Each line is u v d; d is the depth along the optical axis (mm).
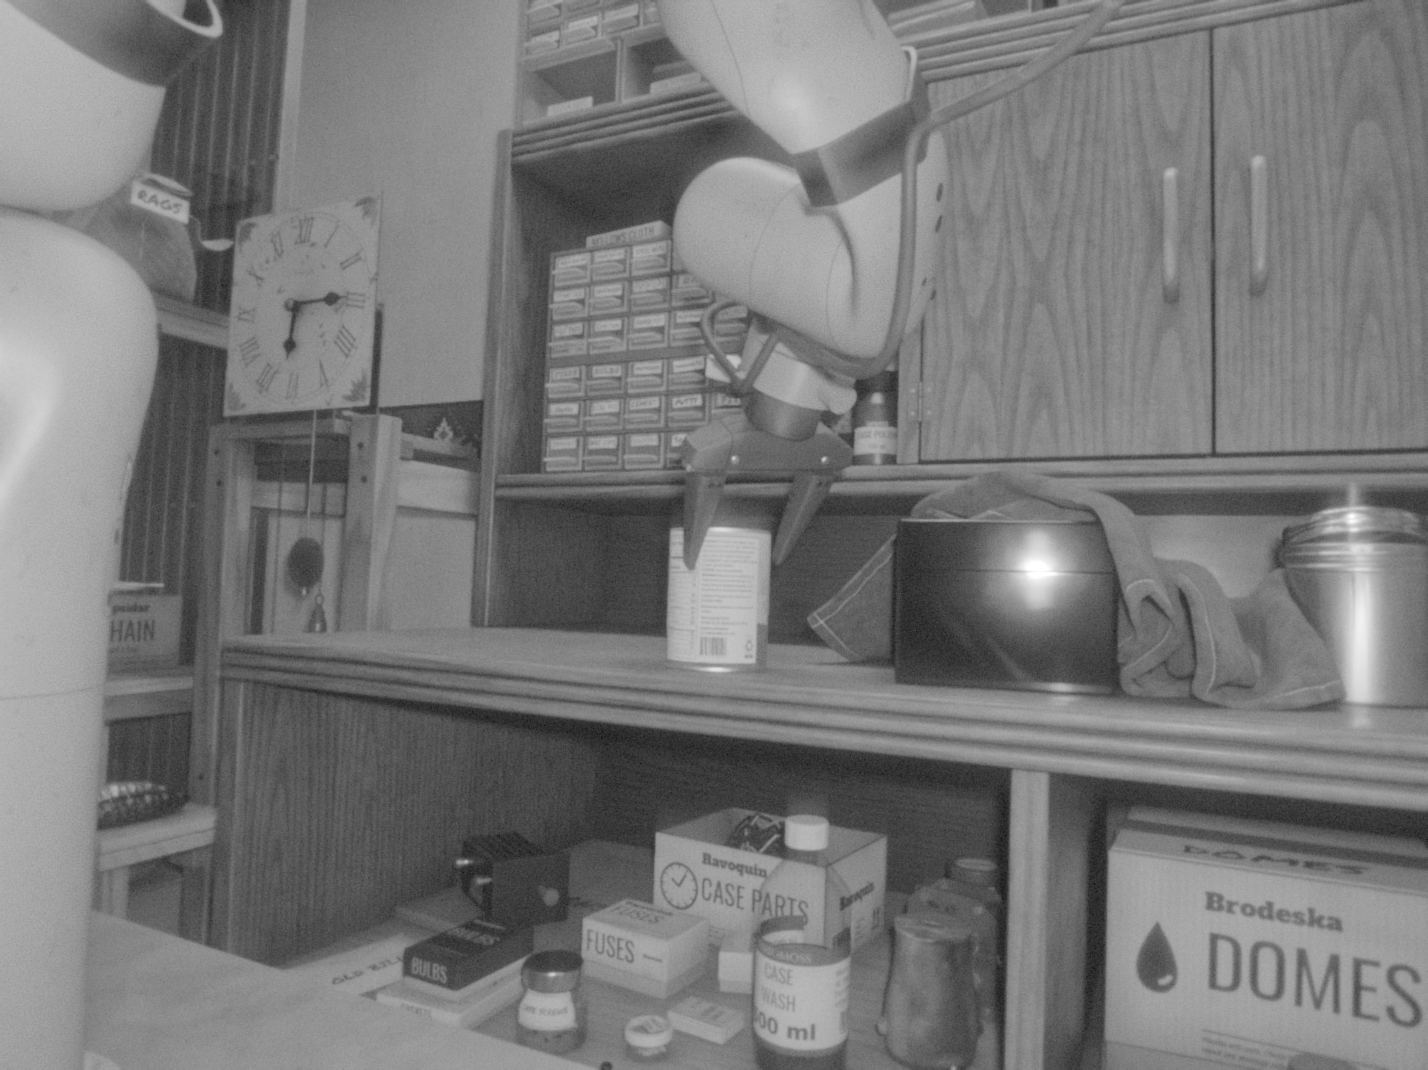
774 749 1242
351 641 828
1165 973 790
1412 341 739
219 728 1112
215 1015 405
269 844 848
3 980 276
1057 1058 609
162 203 1111
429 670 731
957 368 898
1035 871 546
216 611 1117
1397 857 805
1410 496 781
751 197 478
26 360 279
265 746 844
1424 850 832
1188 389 809
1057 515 641
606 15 1134
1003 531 607
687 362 1056
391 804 982
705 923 868
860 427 958
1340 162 769
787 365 574
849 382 592
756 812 1025
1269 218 789
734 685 611
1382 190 754
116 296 304
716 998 821
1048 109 876
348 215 1009
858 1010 806
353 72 1721
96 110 245
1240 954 763
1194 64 823
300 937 878
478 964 771
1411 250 743
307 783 886
